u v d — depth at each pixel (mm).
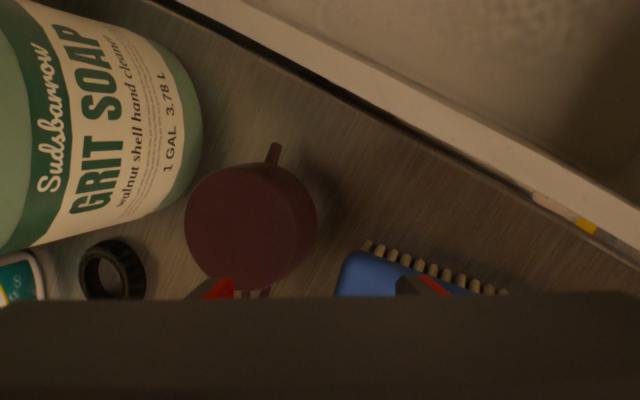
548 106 540
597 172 533
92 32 255
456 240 293
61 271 426
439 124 285
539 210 274
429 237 299
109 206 272
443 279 281
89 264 389
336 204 317
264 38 315
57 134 212
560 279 275
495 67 554
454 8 558
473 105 570
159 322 51
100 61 245
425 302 57
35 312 54
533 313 53
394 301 57
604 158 528
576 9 511
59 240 419
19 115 192
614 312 52
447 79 576
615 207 258
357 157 306
